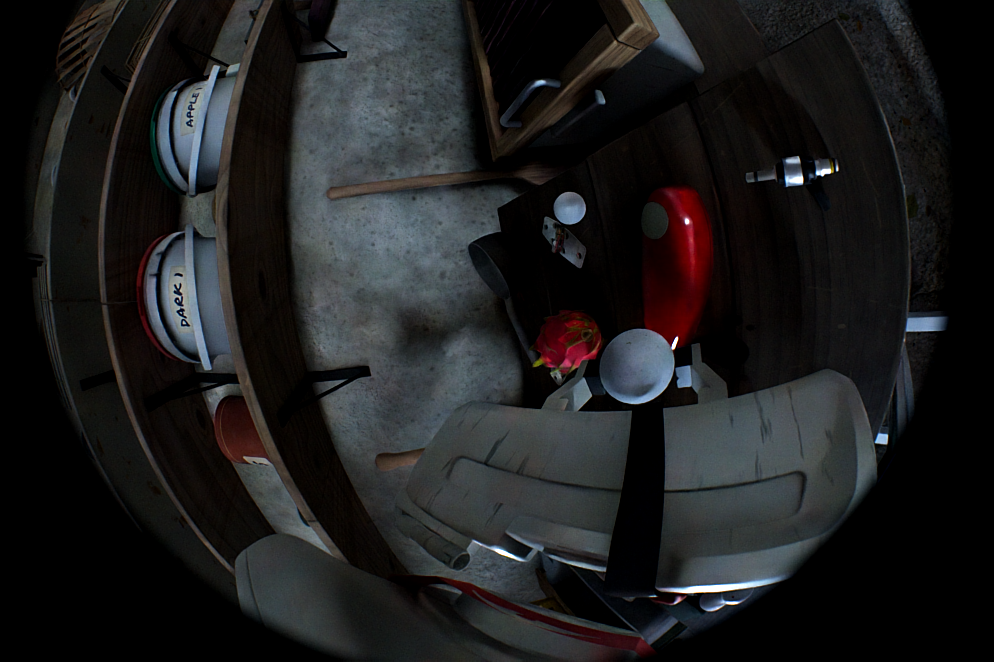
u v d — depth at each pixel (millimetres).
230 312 236
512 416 116
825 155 88
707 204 192
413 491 83
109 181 157
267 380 268
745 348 149
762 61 118
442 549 55
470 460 98
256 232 344
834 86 69
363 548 239
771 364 123
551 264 446
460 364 551
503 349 590
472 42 551
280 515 279
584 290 369
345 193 515
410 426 481
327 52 575
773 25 413
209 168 308
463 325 572
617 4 195
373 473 418
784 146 119
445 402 520
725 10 235
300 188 506
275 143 442
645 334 119
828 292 87
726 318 172
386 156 586
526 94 315
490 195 653
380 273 536
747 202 155
